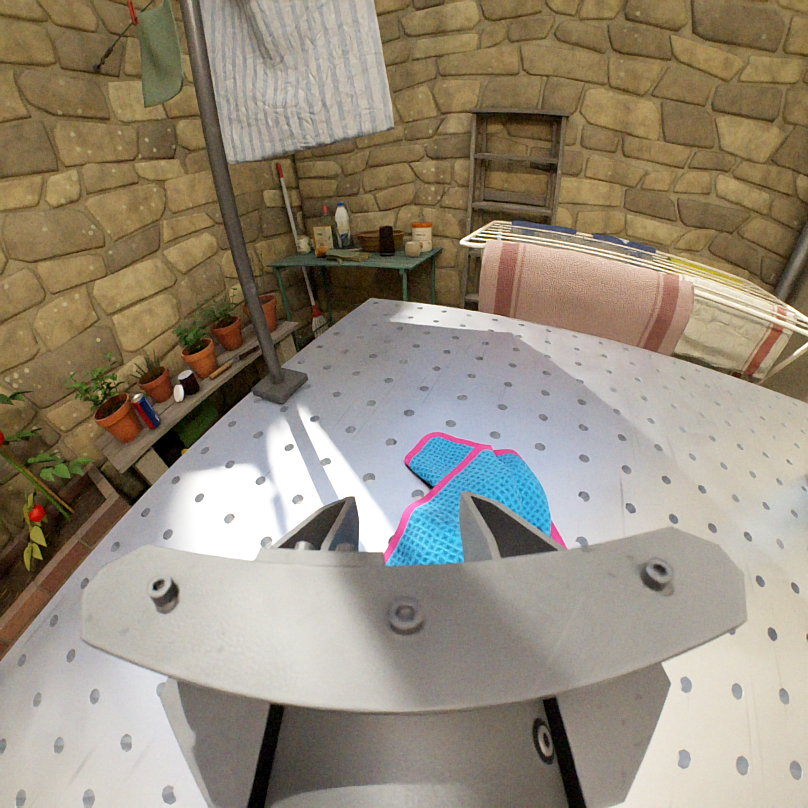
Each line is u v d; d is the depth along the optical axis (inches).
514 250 20.67
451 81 37.56
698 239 36.93
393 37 34.05
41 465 28.73
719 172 28.36
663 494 9.62
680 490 9.61
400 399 14.84
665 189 35.02
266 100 18.64
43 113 15.71
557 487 10.51
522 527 3.39
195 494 10.80
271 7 11.91
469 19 28.46
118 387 39.93
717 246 35.57
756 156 23.21
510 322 21.12
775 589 5.70
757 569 6.43
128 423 34.80
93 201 26.80
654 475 10.36
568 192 43.86
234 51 15.88
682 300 16.50
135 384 43.25
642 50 22.25
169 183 36.42
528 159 39.45
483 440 12.55
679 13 16.15
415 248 52.47
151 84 18.93
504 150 43.43
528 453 11.86
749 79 17.11
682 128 27.19
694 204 33.79
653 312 17.81
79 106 18.72
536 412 13.70
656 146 31.25
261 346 13.98
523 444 12.25
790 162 20.48
